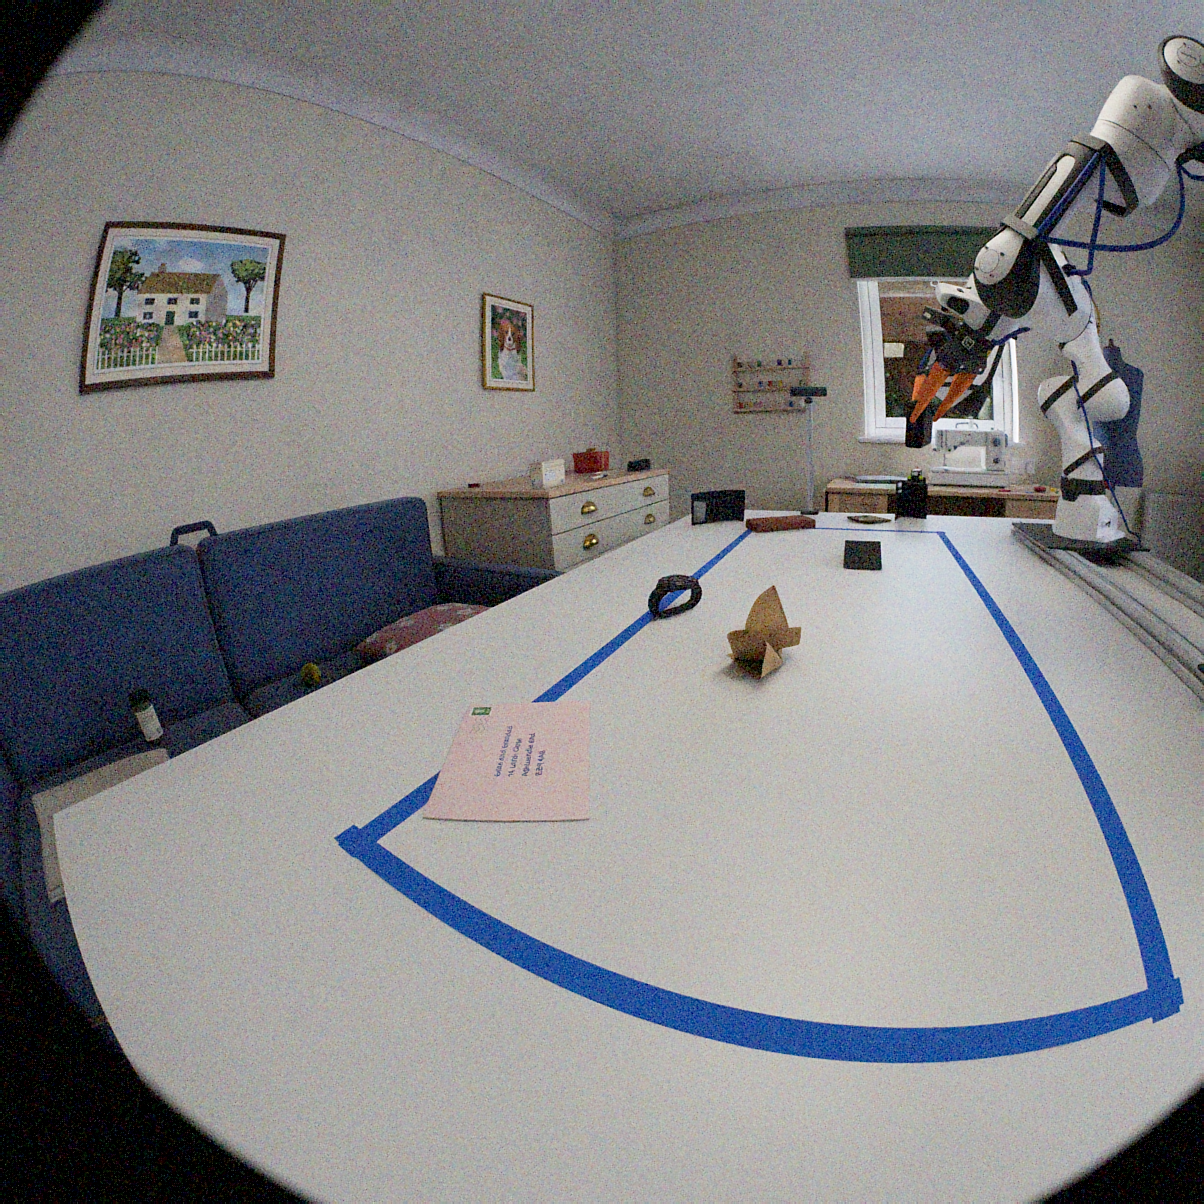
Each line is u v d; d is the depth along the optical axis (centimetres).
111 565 58.1
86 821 11.8
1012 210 192.1
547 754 39.5
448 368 185.3
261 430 112.8
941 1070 9.0
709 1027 14.7
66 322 41.1
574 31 104.5
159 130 44.4
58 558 47.9
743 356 277.0
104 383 58.1
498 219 198.2
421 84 115.3
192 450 90.7
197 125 57.0
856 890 23.1
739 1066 12.1
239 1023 6.7
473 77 120.2
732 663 57.6
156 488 80.1
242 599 94.1
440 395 183.0
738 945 20.2
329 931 16.9
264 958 12.4
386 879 22.8
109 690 52.1
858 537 123.0
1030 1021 9.5
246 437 108.0
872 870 24.5
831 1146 6.3
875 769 35.2
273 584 103.6
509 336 215.0
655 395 304.4
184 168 61.0
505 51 109.1
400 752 37.9
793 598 79.7
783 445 277.3
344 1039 9.7
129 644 60.2
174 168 57.5
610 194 243.2
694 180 230.4
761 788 34.7
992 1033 10.0
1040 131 126.0
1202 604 46.7
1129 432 162.1
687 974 18.3
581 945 20.2
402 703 46.9
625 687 52.6
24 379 30.7
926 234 217.1
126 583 61.2
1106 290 177.5
